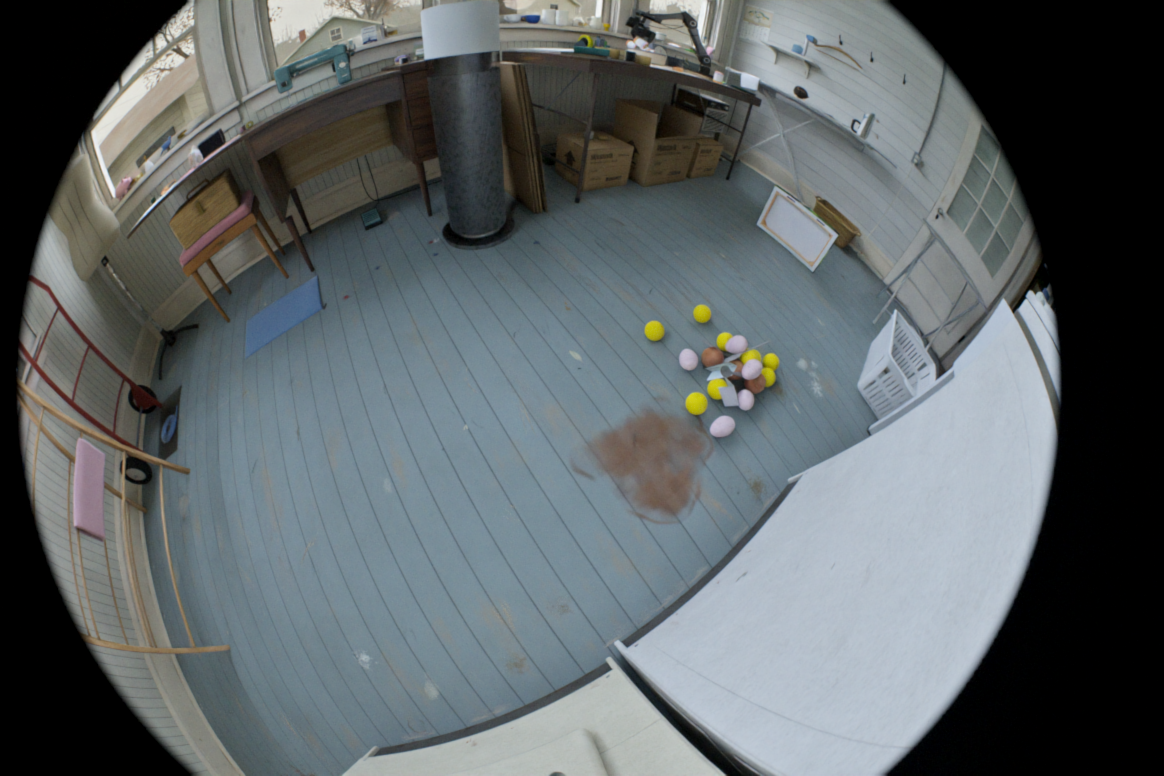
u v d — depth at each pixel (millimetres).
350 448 808
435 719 462
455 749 329
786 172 1829
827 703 88
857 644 121
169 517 592
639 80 1545
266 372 922
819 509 439
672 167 1532
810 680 132
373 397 888
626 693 357
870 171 1109
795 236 1325
